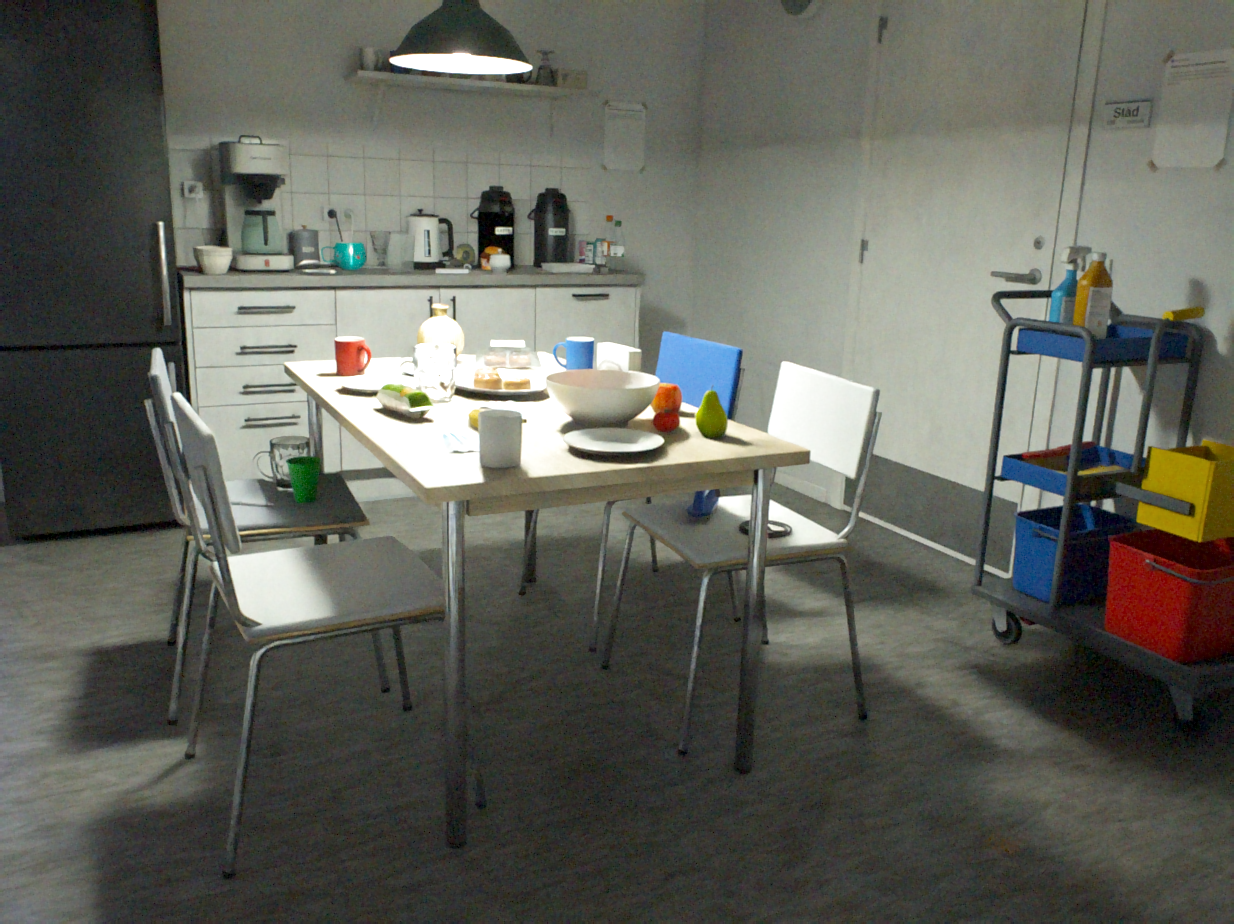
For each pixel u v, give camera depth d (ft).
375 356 13.210
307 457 8.590
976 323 11.653
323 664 9.026
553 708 8.383
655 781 7.379
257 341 12.518
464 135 14.843
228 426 12.594
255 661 6.065
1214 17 8.996
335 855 6.443
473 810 6.961
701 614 7.592
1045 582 9.533
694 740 7.958
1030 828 6.964
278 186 13.231
